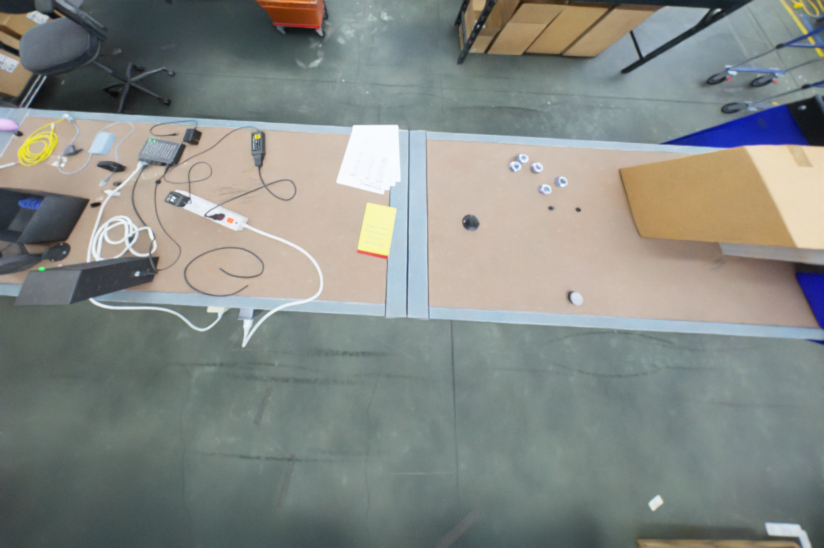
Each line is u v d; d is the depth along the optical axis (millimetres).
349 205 796
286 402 1305
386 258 736
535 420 1301
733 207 573
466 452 1252
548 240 771
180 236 753
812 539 1172
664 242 777
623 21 1778
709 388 1364
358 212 789
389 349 1395
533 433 1283
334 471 1218
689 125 1941
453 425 1288
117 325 1407
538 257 753
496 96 1996
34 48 1345
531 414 1310
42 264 718
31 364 1338
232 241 751
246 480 1201
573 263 750
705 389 1363
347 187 816
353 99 1958
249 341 1394
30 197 780
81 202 761
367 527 1155
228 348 1381
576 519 1178
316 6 1842
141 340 1385
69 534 1128
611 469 1242
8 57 1624
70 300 516
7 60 1620
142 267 675
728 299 725
